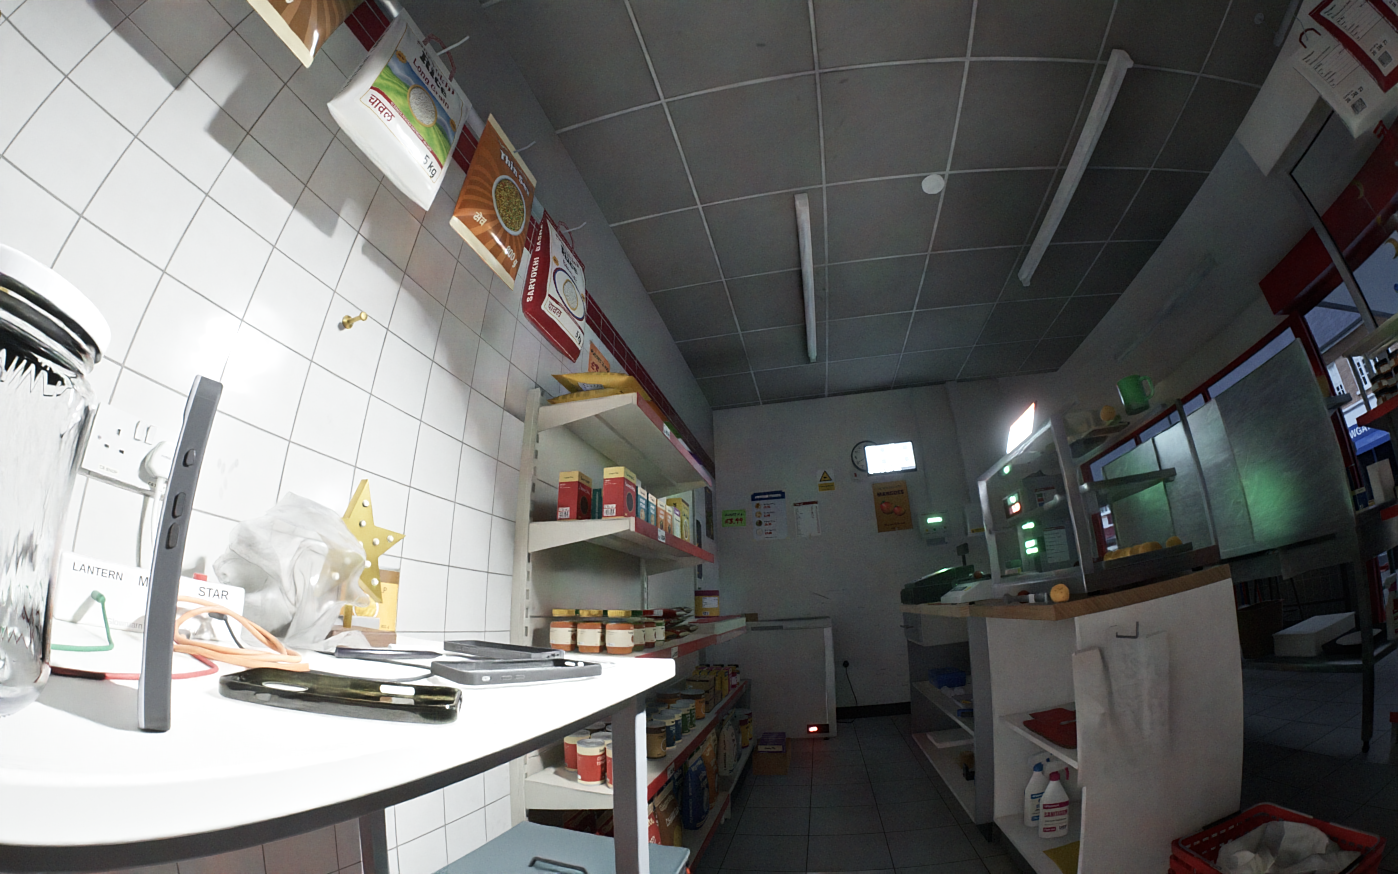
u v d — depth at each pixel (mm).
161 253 433
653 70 1519
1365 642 593
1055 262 2416
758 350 3505
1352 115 495
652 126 1760
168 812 76
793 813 1731
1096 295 2672
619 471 1314
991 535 1530
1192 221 1872
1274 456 1163
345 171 774
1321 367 1793
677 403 3261
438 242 1070
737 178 2029
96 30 238
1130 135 1498
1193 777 608
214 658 246
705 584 3482
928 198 2077
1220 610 723
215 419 526
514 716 278
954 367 3743
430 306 1037
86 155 292
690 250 2491
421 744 198
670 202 2165
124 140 342
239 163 542
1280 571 1142
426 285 1025
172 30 360
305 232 692
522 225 1040
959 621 2177
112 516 358
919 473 3848
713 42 1414
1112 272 2425
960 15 1213
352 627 542
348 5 505
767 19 1324
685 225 2314
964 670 2455
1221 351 2922
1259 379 1227
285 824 138
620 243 2424
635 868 473
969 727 1464
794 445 4227
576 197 1923
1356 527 727
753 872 1261
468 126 1185
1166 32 998
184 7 364
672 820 1157
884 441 4023
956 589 1718
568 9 1269
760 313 3058
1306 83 725
